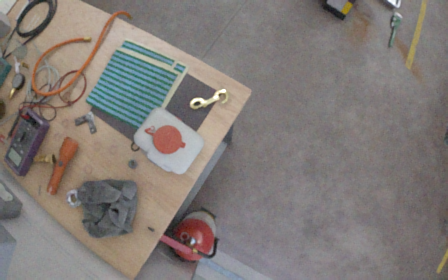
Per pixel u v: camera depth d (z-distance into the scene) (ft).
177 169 1.759
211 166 4.659
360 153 5.271
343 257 5.031
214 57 5.492
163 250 3.407
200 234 3.213
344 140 5.301
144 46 2.406
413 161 5.252
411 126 5.340
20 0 2.541
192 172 2.296
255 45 5.523
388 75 5.468
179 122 1.785
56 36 2.456
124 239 2.230
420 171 5.224
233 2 5.649
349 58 5.504
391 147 5.284
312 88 5.420
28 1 2.507
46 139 2.329
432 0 5.784
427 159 5.257
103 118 2.344
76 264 1.843
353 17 5.631
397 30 5.615
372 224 5.103
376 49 5.540
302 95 5.402
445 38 5.632
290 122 5.341
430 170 5.226
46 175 2.290
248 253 5.060
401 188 5.182
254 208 5.159
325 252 5.049
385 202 5.152
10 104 2.374
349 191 5.186
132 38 2.437
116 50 2.397
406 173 5.220
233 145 5.292
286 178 5.221
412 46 5.568
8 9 2.516
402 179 5.204
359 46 5.542
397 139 5.304
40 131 2.220
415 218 5.100
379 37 5.579
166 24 5.588
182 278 2.896
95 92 2.321
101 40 2.439
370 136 5.310
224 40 5.536
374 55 5.521
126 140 2.327
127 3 5.669
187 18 5.602
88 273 1.845
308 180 5.215
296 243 5.077
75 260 1.886
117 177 2.291
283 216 5.139
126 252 2.216
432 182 5.192
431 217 5.094
